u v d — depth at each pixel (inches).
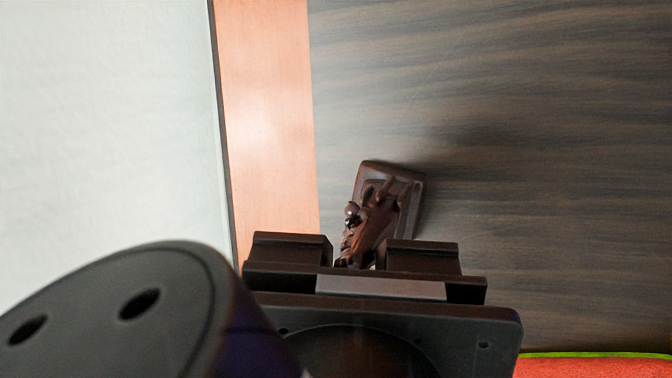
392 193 13.01
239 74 15.25
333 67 14.45
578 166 13.45
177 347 2.87
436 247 7.97
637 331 14.07
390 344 6.75
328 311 6.79
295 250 7.96
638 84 12.66
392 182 13.69
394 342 6.81
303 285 7.43
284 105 15.13
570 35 12.78
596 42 12.67
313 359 6.48
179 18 15.90
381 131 14.54
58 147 11.80
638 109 12.78
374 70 14.19
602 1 12.43
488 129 13.80
